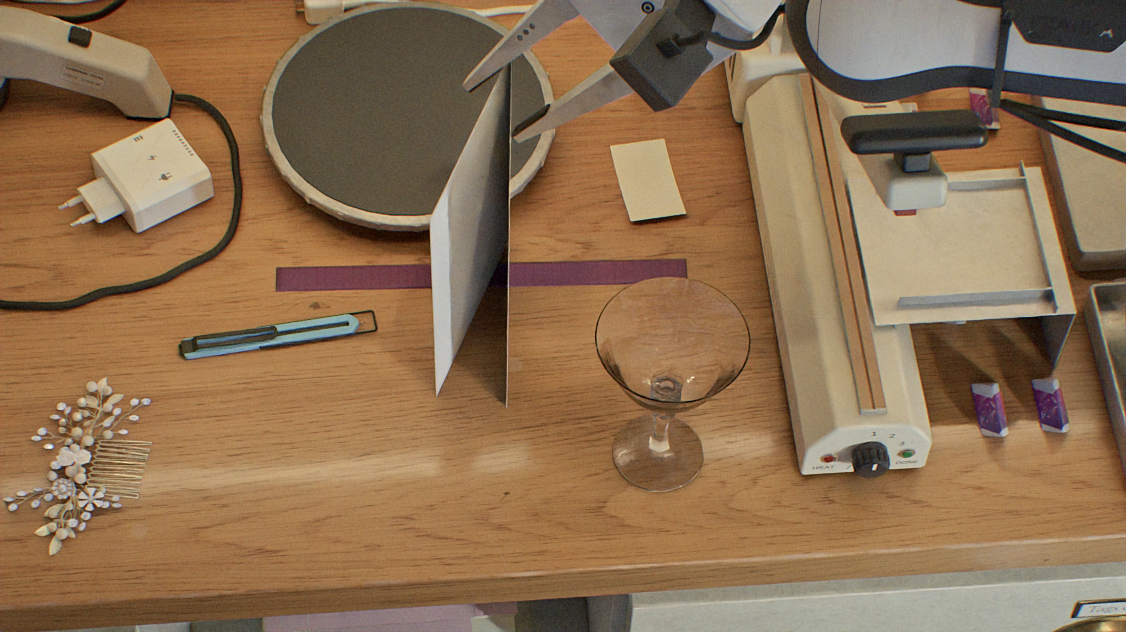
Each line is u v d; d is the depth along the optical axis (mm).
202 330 1646
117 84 1706
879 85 1248
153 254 1680
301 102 1717
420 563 1550
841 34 1235
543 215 1705
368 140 1699
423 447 1598
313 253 1683
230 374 1627
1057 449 1605
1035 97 1751
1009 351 1648
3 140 1733
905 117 1371
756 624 1641
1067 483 1591
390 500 1575
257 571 1545
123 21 1796
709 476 1589
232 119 1747
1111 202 1714
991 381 1634
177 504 1571
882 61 1235
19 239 1685
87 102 1753
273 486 1579
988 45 1215
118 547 1552
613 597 1630
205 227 1694
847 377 1555
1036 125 1220
